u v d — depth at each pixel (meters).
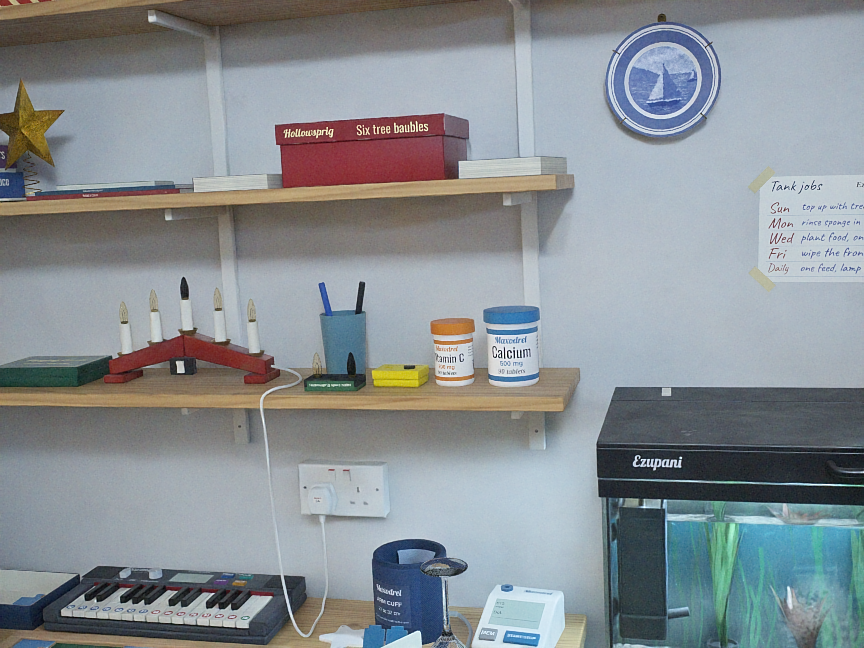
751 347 1.437
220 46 1.575
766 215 1.405
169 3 1.360
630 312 1.474
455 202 1.517
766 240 1.409
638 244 1.457
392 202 1.542
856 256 1.382
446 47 1.487
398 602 1.448
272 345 1.628
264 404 1.403
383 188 1.314
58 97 1.663
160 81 1.612
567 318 1.499
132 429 1.718
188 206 1.390
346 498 1.598
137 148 1.639
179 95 1.607
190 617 1.506
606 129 1.445
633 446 1.130
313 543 1.660
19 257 1.726
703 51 1.376
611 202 1.458
